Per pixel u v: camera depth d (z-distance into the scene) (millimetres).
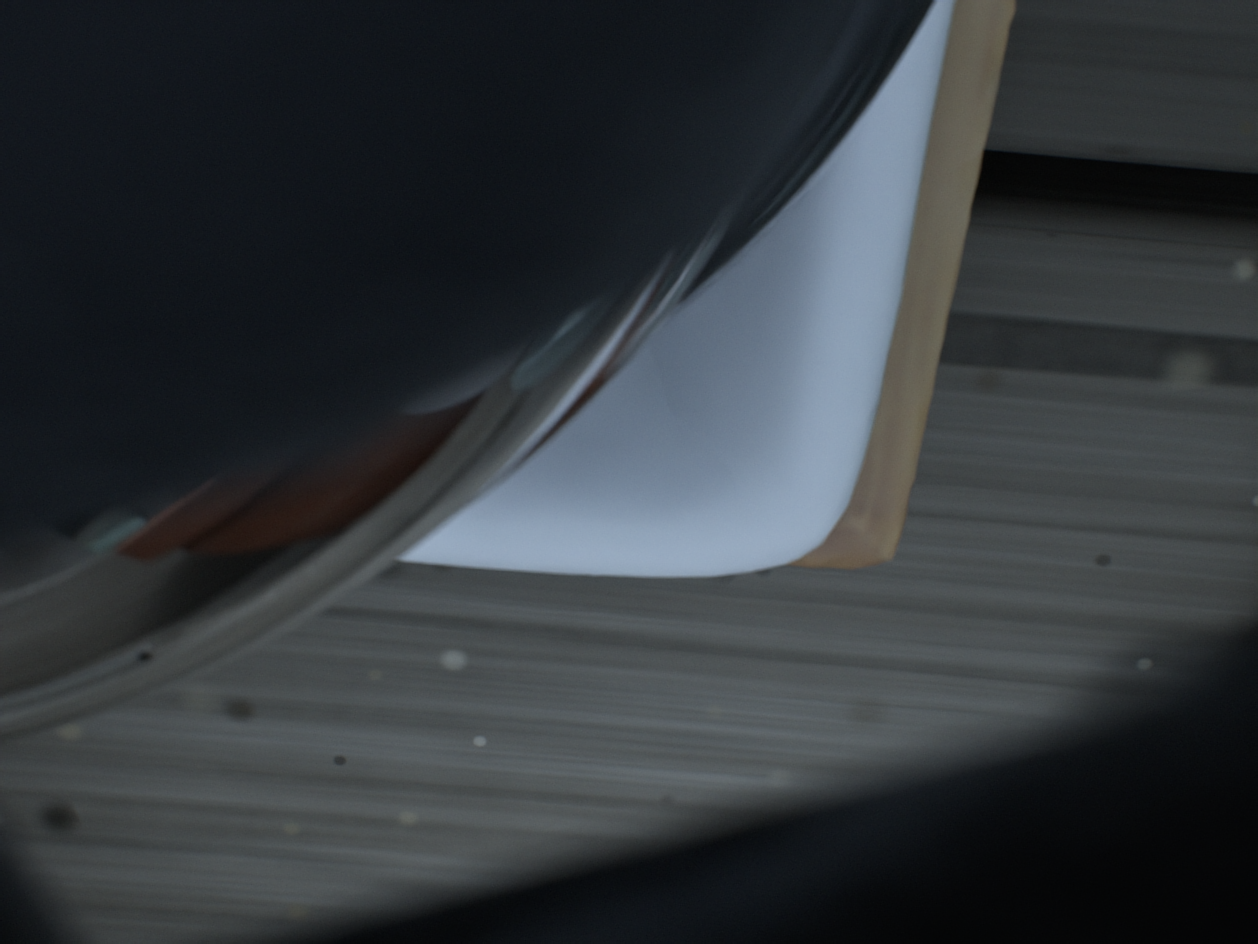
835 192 133
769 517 144
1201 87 182
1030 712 213
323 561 80
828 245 134
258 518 75
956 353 195
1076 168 196
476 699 213
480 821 220
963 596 207
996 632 209
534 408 82
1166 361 195
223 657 86
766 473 143
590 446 145
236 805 219
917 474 201
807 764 216
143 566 74
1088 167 196
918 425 155
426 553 145
